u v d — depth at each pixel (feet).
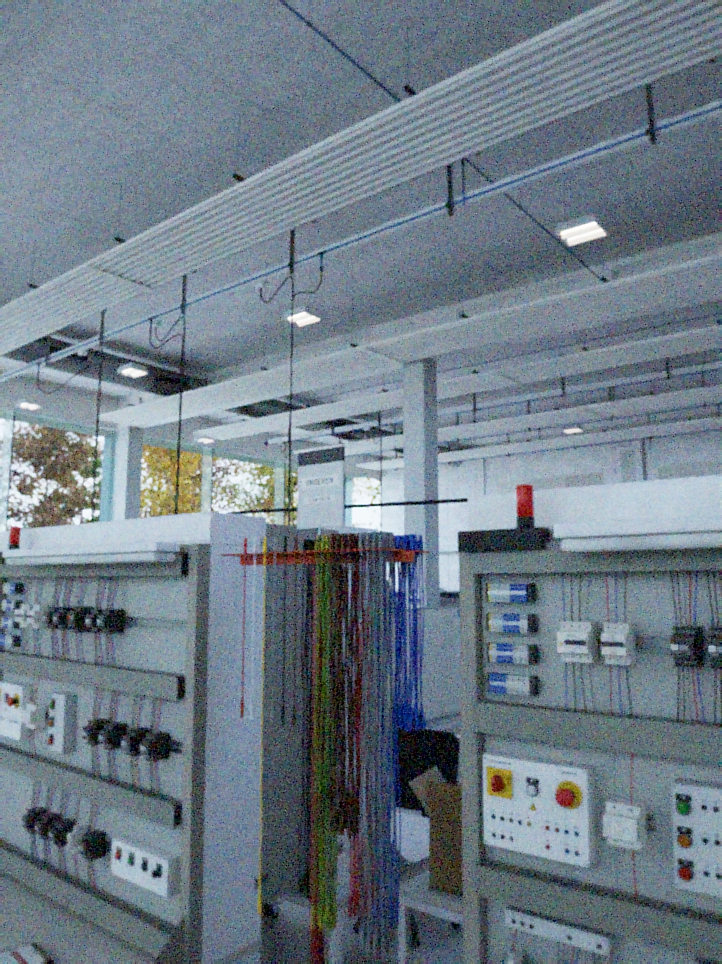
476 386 46.832
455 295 39.948
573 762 5.201
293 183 23.968
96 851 7.639
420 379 42.074
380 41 21.030
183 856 6.799
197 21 20.210
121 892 7.497
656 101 23.534
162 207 30.533
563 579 5.413
